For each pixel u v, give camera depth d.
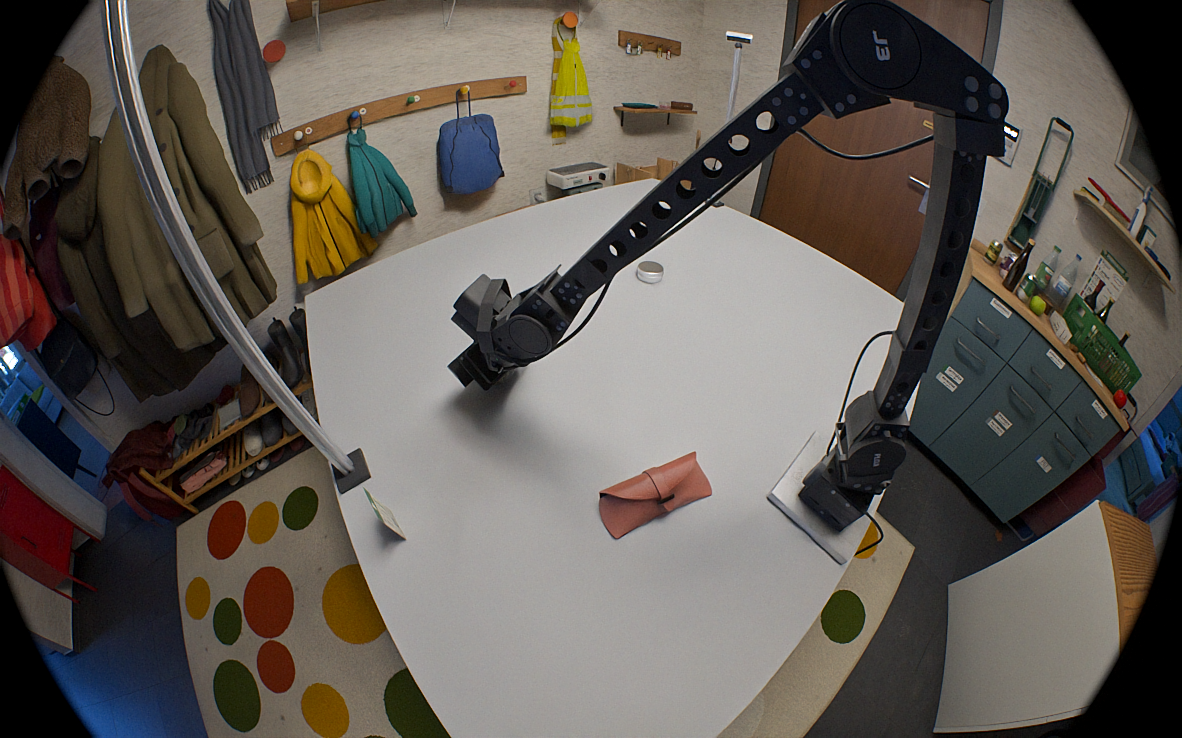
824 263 0.956
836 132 1.267
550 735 0.247
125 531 0.725
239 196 0.593
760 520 0.425
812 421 0.538
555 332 0.376
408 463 0.492
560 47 1.164
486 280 0.426
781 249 0.998
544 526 0.433
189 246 0.176
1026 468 0.659
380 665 0.731
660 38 1.370
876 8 0.079
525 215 1.128
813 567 0.367
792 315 0.749
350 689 0.650
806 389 0.589
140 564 0.657
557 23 1.073
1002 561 0.522
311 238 1.048
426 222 1.396
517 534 0.424
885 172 1.163
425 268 0.896
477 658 0.309
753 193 1.891
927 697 0.470
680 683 0.287
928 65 0.085
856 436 0.313
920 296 0.204
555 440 0.527
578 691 0.286
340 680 0.664
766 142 0.188
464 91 1.043
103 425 0.610
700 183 0.228
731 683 0.279
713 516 0.436
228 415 0.996
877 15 0.082
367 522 0.419
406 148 1.135
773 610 0.336
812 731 0.543
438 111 1.112
